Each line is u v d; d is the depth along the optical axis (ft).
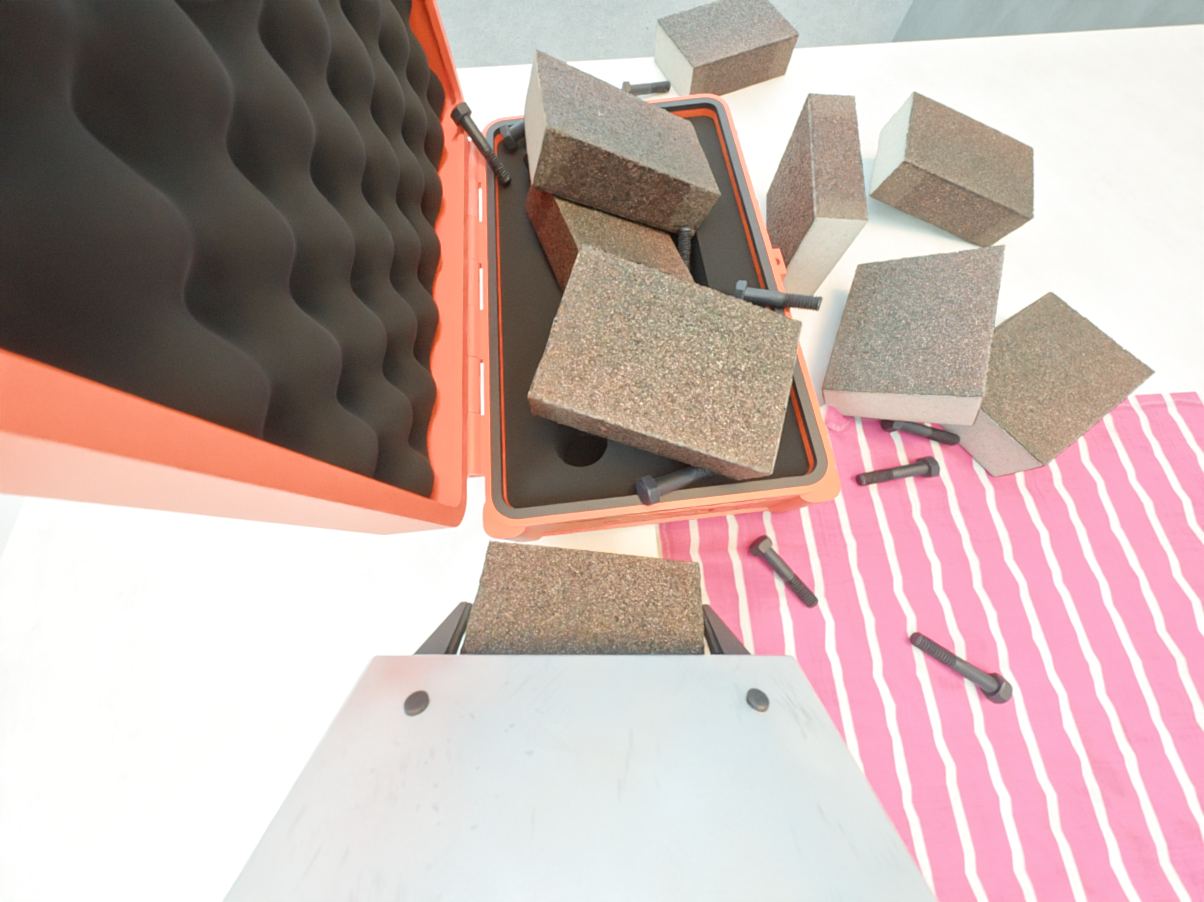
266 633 0.699
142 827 0.615
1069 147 1.021
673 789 0.278
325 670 0.679
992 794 0.605
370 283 0.462
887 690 0.650
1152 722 0.629
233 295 0.281
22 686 0.680
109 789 0.632
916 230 0.948
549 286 0.728
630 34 4.849
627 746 0.303
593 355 0.485
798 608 0.691
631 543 0.734
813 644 0.673
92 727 0.659
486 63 4.733
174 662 0.687
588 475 0.614
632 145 0.633
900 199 0.885
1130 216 0.948
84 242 0.181
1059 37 1.157
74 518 0.770
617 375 0.485
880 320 0.738
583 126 0.593
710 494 0.572
